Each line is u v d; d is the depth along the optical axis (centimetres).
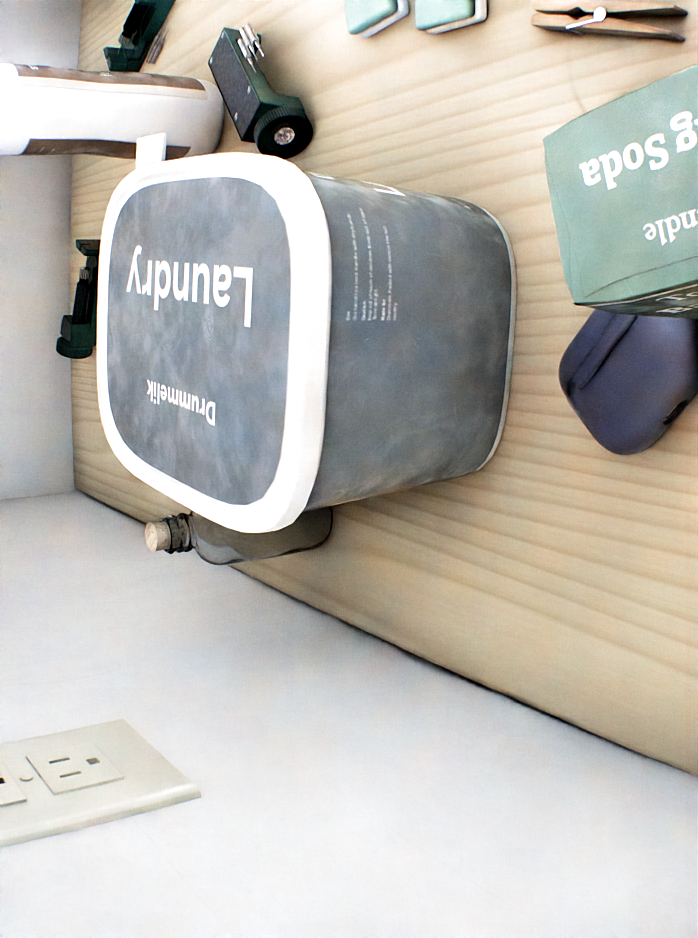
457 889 27.0
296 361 31.5
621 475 34.8
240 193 33.8
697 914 24.5
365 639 49.5
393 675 44.6
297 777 34.4
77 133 51.3
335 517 50.6
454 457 38.4
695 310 22.5
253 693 42.2
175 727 38.4
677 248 18.5
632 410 31.2
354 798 32.9
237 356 35.0
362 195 33.7
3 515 75.6
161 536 45.9
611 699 35.9
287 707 40.8
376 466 35.5
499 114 37.7
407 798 32.9
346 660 46.5
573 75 34.1
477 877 27.6
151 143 40.7
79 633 49.1
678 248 18.4
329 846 29.6
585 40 33.3
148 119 53.2
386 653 47.5
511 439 39.4
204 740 37.3
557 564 37.9
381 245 33.2
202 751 36.3
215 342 36.3
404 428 35.6
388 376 34.4
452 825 30.9
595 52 33.0
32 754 33.7
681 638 32.9
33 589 56.3
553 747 36.7
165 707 40.4
